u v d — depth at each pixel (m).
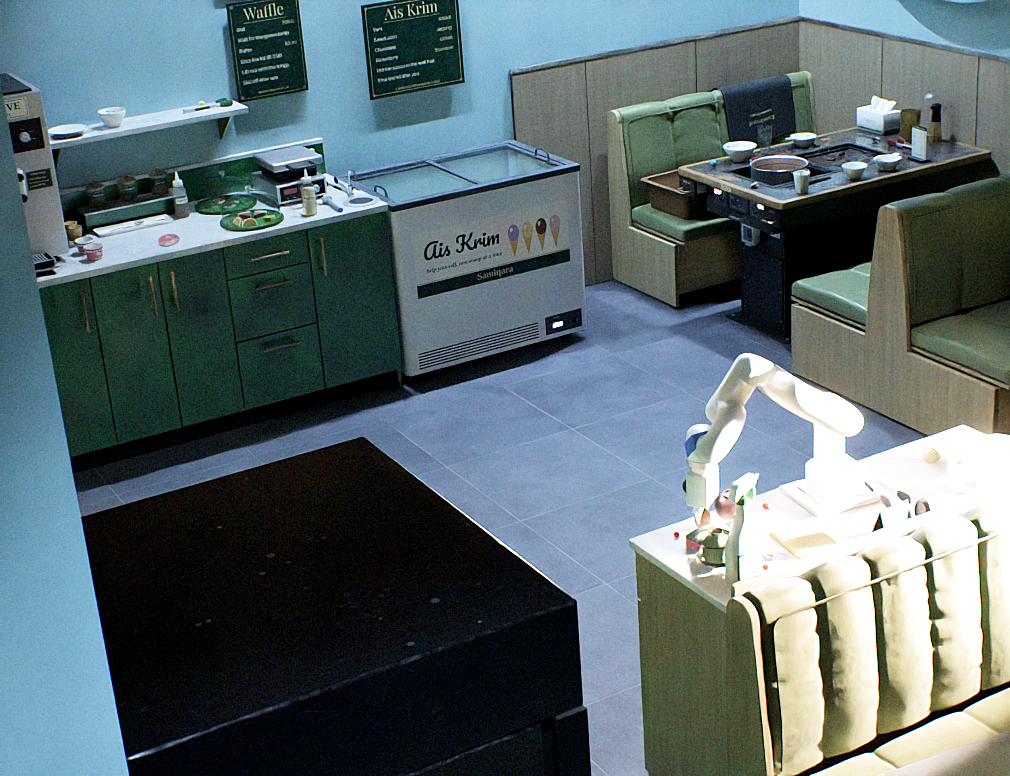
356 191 7.553
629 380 7.611
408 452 7.051
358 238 7.337
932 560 4.188
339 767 1.910
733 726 4.117
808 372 7.439
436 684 1.944
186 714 1.839
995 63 7.821
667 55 8.632
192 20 7.352
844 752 4.185
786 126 8.959
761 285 8.023
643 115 8.515
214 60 7.457
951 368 7.153
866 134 8.383
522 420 7.279
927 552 4.179
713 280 8.473
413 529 2.208
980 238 6.901
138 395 7.042
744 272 8.119
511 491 6.648
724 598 4.121
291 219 7.215
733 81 8.891
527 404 7.436
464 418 7.340
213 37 7.423
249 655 1.944
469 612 2.001
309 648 1.950
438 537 2.183
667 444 6.956
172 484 6.914
